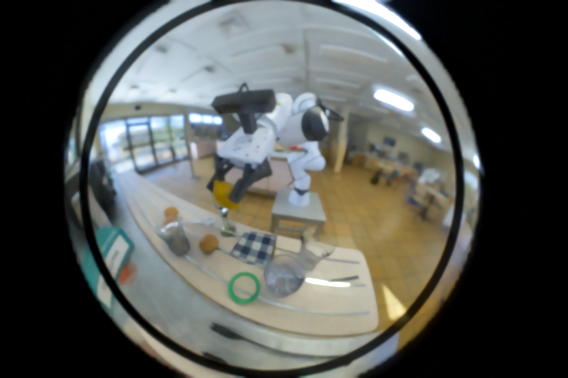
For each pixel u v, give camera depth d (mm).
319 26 569
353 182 3174
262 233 348
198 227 346
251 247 294
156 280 116
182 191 2081
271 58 1516
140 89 1269
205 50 1030
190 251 255
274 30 766
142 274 109
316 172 3851
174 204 441
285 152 1789
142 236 192
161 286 111
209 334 69
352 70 1367
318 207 781
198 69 1570
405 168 4119
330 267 241
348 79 1751
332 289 185
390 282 554
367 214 1652
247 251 280
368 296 144
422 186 1162
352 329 87
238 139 204
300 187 742
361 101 2684
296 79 2346
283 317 139
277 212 715
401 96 1311
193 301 112
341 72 1557
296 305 162
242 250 280
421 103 946
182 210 416
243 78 2370
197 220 377
